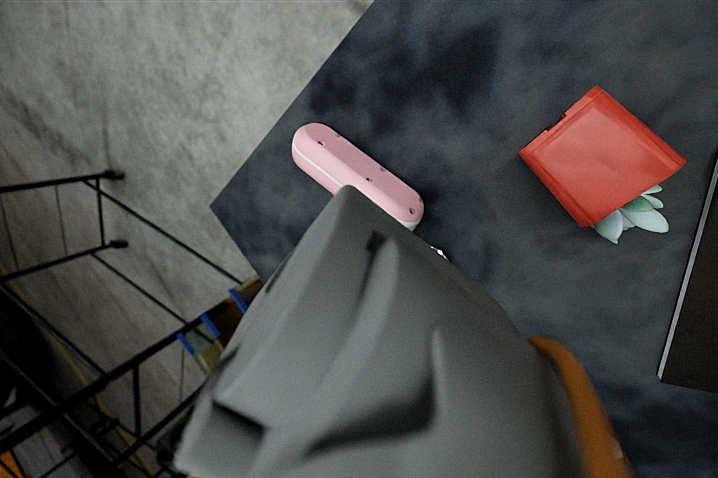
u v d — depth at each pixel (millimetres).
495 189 258
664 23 189
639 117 207
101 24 1586
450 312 67
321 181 280
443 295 69
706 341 222
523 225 258
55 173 2248
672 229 218
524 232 259
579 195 189
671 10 186
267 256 394
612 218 192
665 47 192
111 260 2304
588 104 177
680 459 264
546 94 224
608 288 246
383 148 287
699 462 258
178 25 1388
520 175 247
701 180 204
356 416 52
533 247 260
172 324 2225
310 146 269
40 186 1588
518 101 233
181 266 1957
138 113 1679
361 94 280
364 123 287
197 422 69
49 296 3037
